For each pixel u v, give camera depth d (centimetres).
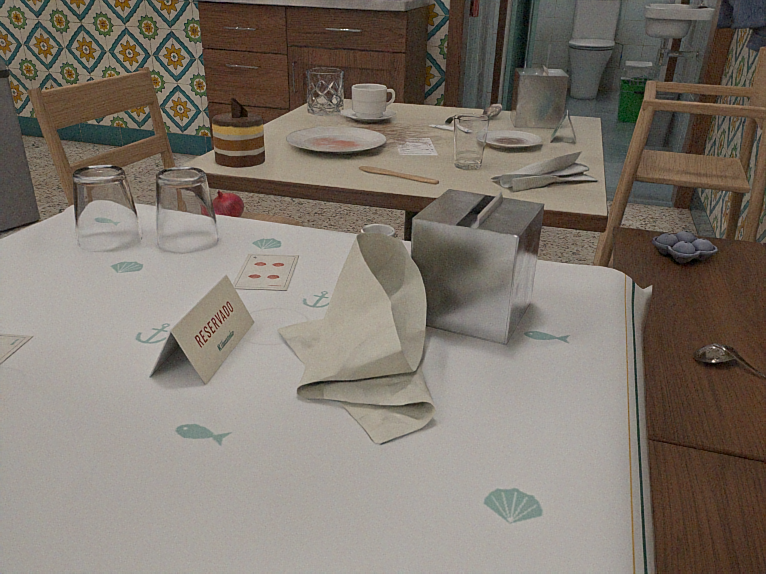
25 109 414.0
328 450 49.2
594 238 290.5
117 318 66.2
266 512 43.7
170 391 55.4
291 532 42.2
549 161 111.4
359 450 49.3
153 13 364.4
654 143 437.3
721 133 282.7
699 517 84.0
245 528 42.4
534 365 60.2
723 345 116.2
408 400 52.6
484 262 60.7
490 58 482.0
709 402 106.0
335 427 51.6
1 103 265.0
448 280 63.0
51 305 68.3
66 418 52.0
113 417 52.2
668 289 142.3
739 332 126.4
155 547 41.0
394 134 138.0
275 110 322.9
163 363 59.2
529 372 59.2
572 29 598.8
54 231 85.4
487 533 42.5
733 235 207.2
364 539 41.8
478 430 51.7
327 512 43.8
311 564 40.1
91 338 62.7
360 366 53.4
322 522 43.0
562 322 67.4
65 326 64.6
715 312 133.4
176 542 41.4
